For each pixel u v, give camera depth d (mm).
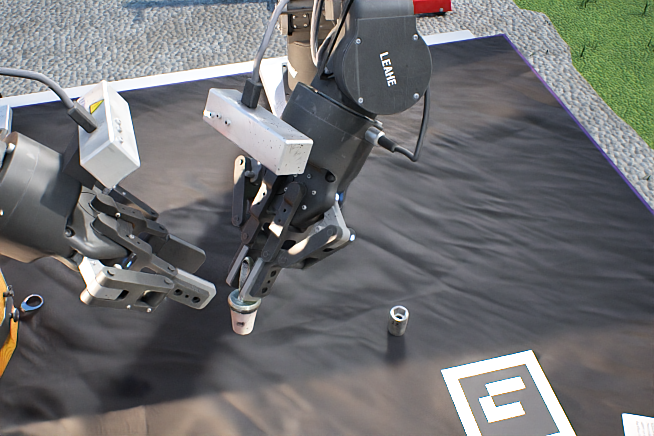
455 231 743
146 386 606
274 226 482
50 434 573
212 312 663
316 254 471
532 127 872
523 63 975
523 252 722
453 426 583
